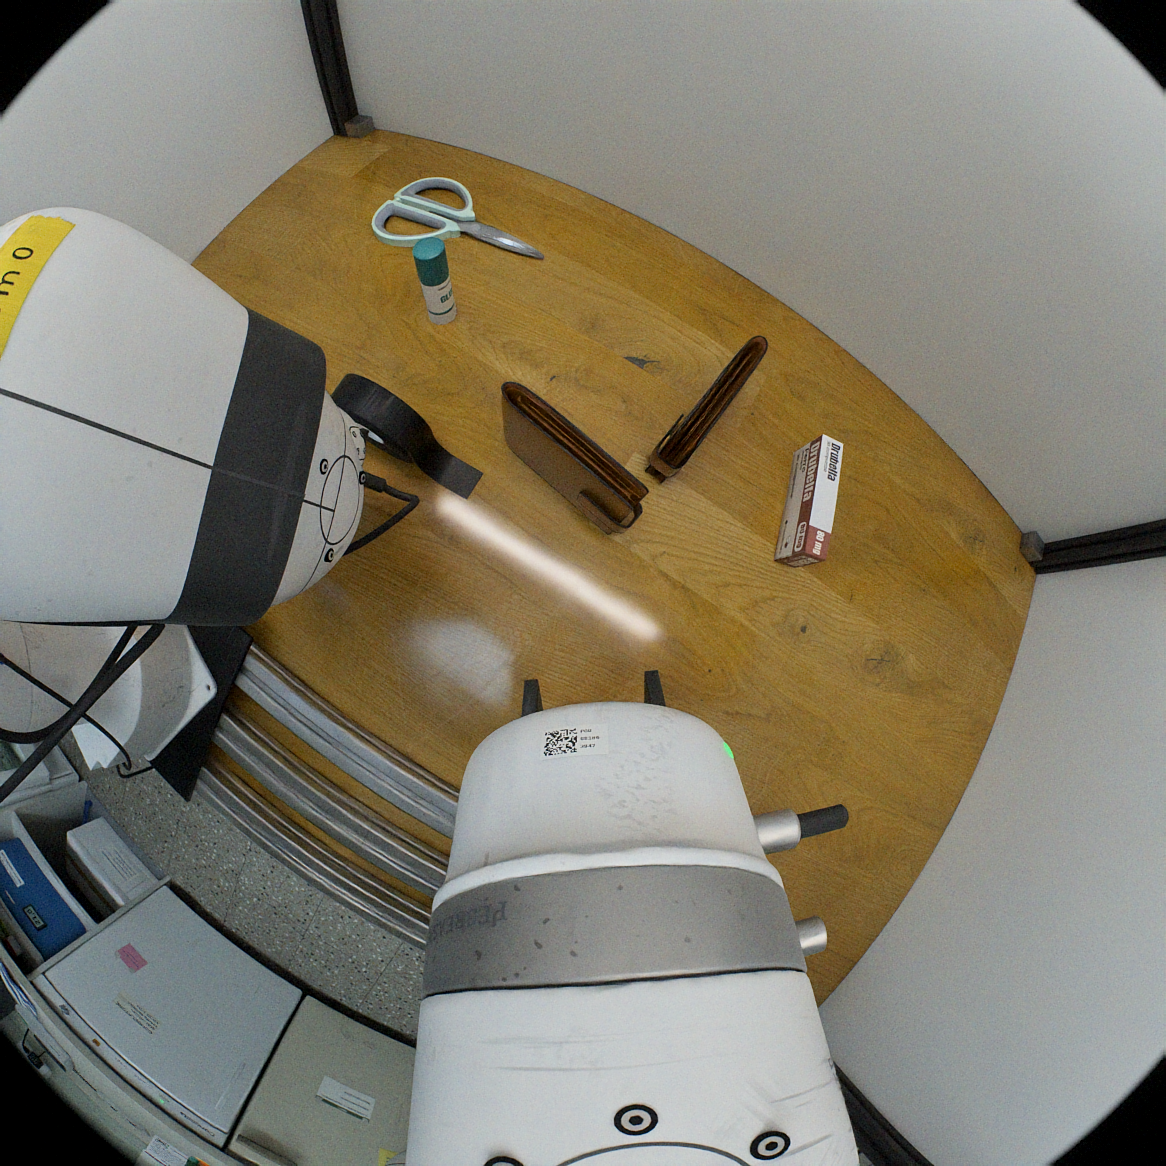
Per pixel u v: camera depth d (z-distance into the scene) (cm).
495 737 12.0
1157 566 25.2
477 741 36.2
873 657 41.4
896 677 41.6
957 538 44.4
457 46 25.2
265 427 8.4
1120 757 22.6
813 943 7.5
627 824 8.7
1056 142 9.0
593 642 38.1
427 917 32.7
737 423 41.6
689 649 39.0
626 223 42.5
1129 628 27.7
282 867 97.5
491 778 10.6
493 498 38.1
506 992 5.1
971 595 44.1
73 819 76.4
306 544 11.9
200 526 7.4
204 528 7.5
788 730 39.6
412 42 24.7
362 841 31.6
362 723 35.0
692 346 41.8
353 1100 53.9
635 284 41.8
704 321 42.3
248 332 7.7
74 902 44.4
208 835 94.5
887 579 42.4
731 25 16.5
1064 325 21.9
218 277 36.1
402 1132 49.8
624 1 16.9
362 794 34.4
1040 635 42.0
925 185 21.6
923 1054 20.1
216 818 95.8
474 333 39.2
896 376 42.7
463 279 39.6
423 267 30.4
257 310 36.5
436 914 7.3
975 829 37.0
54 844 62.6
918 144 18.6
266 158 33.5
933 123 15.9
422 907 33.3
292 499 9.4
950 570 43.8
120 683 21.6
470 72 28.9
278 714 31.3
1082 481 32.4
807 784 39.4
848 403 43.7
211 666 30.1
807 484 37.9
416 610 36.5
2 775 43.7
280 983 82.9
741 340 42.6
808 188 29.1
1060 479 35.1
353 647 35.5
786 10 13.0
